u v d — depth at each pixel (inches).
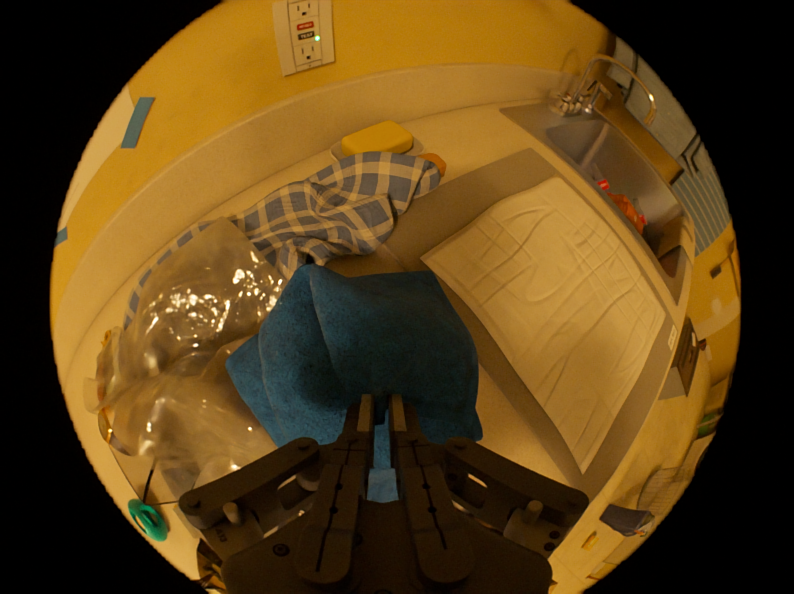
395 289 8.22
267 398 5.97
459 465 3.15
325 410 5.29
